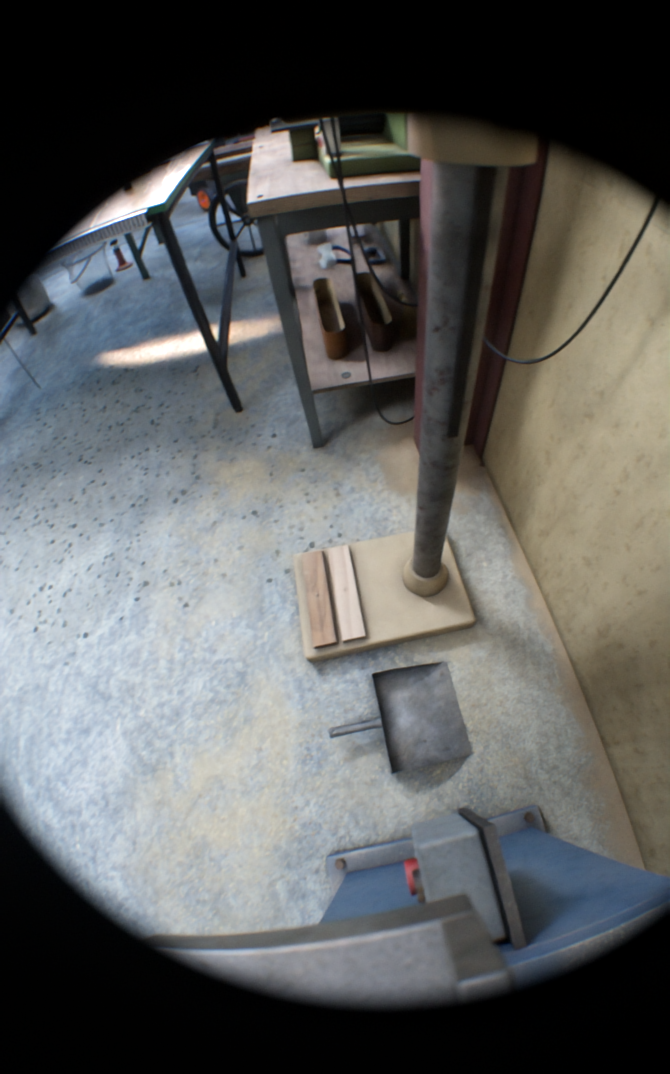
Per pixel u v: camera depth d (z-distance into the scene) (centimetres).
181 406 158.0
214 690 102.4
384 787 90.2
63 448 150.5
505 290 90.9
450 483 69.9
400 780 90.8
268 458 141.3
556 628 106.9
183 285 108.4
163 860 82.6
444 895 34.9
